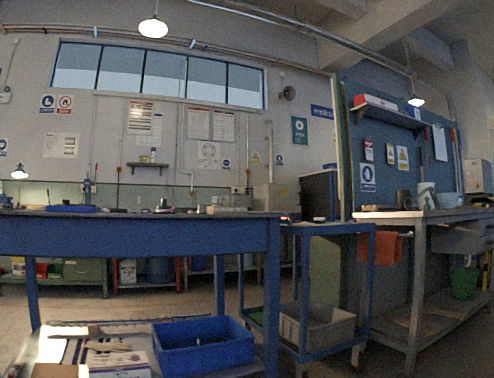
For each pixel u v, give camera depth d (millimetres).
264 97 4118
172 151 3409
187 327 1245
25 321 1611
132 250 873
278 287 1067
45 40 2799
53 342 1067
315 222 1303
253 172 3835
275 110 4067
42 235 756
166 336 1196
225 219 1013
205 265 3161
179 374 937
